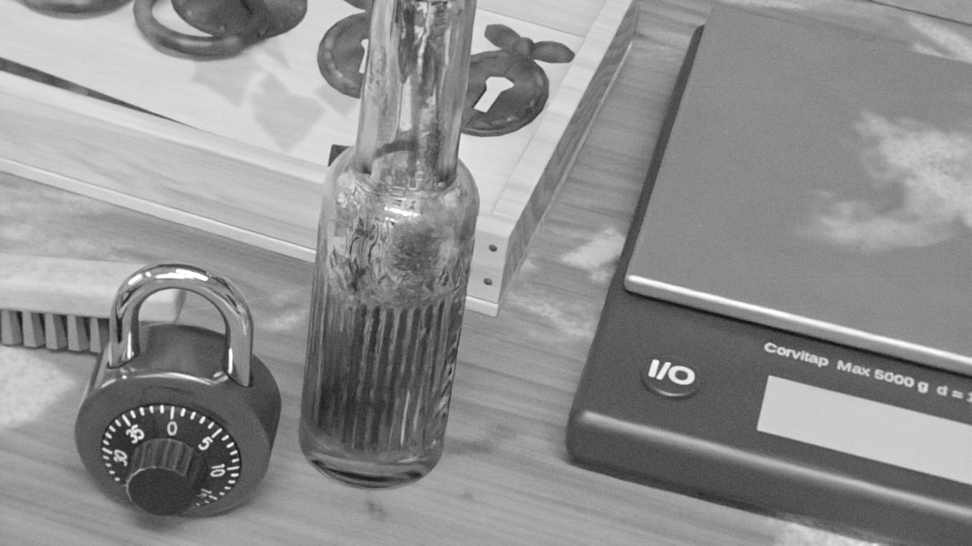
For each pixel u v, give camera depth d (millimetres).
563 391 638
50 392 614
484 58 745
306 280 662
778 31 736
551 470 614
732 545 600
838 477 594
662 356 618
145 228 671
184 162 660
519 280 673
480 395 633
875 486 593
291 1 757
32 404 610
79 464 595
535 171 664
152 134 658
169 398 559
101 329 617
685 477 603
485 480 608
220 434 565
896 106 711
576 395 610
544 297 669
